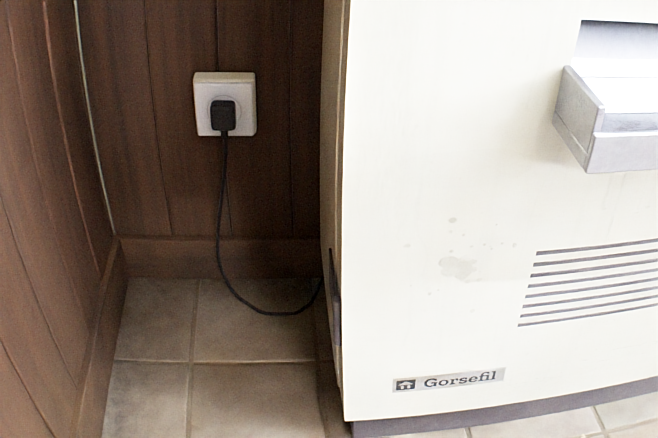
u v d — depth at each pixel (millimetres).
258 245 997
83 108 794
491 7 508
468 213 599
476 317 672
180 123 875
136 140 866
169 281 976
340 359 694
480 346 699
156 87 840
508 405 827
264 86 888
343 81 532
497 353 713
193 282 988
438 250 611
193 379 811
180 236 961
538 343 725
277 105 907
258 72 876
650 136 508
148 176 898
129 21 785
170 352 844
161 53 820
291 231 1017
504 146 574
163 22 801
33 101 607
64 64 713
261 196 970
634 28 605
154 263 958
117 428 696
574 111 528
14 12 547
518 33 525
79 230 750
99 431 669
